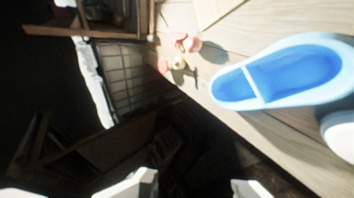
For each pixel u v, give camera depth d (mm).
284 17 248
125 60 924
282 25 254
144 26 880
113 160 1819
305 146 280
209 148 1306
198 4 402
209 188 1984
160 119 2671
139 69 1079
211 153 1651
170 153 1906
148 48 871
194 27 456
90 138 1136
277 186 1010
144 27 884
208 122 1514
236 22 328
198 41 410
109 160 1728
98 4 4380
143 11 809
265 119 337
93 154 1364
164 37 650
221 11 345
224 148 1408
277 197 1037
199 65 491
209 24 390
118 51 851
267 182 1077
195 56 496
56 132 1506
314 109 250
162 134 2084
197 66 503
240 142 1192
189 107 1574
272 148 344
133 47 945
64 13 701
